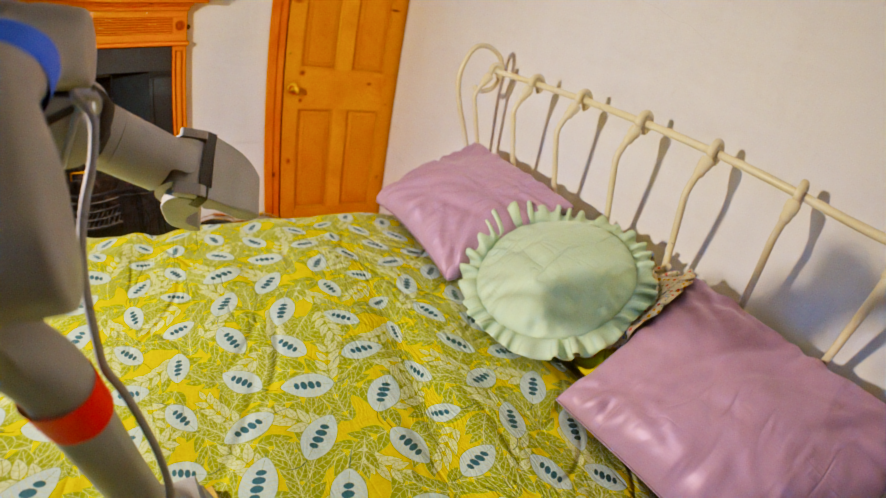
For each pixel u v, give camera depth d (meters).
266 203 2.286
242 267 0.930
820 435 0.485
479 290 0.963
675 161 1.001
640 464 0.582
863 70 0.585
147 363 0.633
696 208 0.966
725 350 0.646
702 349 0.663
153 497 0.271
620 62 1.099
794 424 0.498
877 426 0.487
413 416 0.663
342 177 2.491
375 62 2.212
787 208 0.641
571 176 1.323
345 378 0.699
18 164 0.122
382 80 2.286
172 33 1.570
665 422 0.576
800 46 0.672
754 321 0.685
